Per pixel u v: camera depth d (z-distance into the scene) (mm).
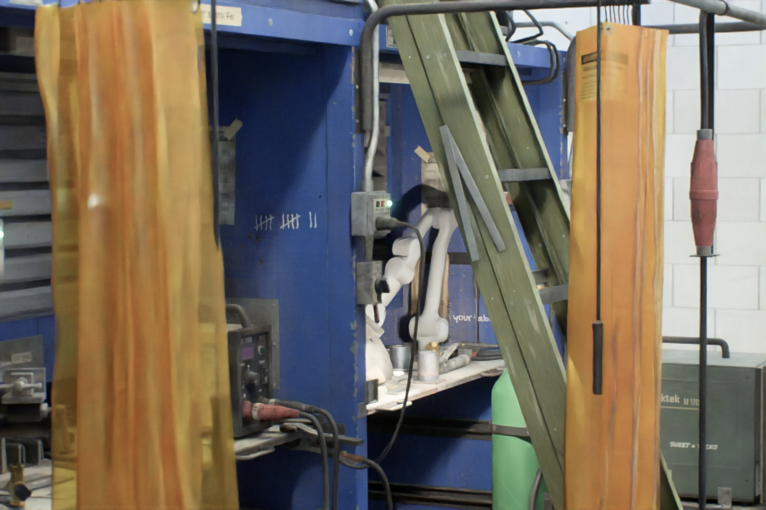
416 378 4888
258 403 3879
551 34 8145
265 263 4121
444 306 5444
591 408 4195
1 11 2963
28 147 3795
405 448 5615
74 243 3969
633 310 8056
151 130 4206
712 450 4587
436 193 5509
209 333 3876
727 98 7802
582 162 8119
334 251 4034
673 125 7922
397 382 4793
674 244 7951
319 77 4027
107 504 4356
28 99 3785
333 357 4053
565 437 3971
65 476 3419
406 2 4126
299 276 4083
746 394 4537
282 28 3665
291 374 4109
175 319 4240
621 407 4263
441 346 5408
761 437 4529
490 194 4041
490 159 4055
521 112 4443
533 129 4434
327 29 3855
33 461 3573
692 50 7857
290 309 4099
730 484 4571
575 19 8090
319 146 4038
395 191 5505
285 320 4107
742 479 4556
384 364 4700
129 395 3641
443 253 5297
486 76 4453
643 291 8030
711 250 4422
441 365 4952
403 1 4130
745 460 4550
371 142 4032
